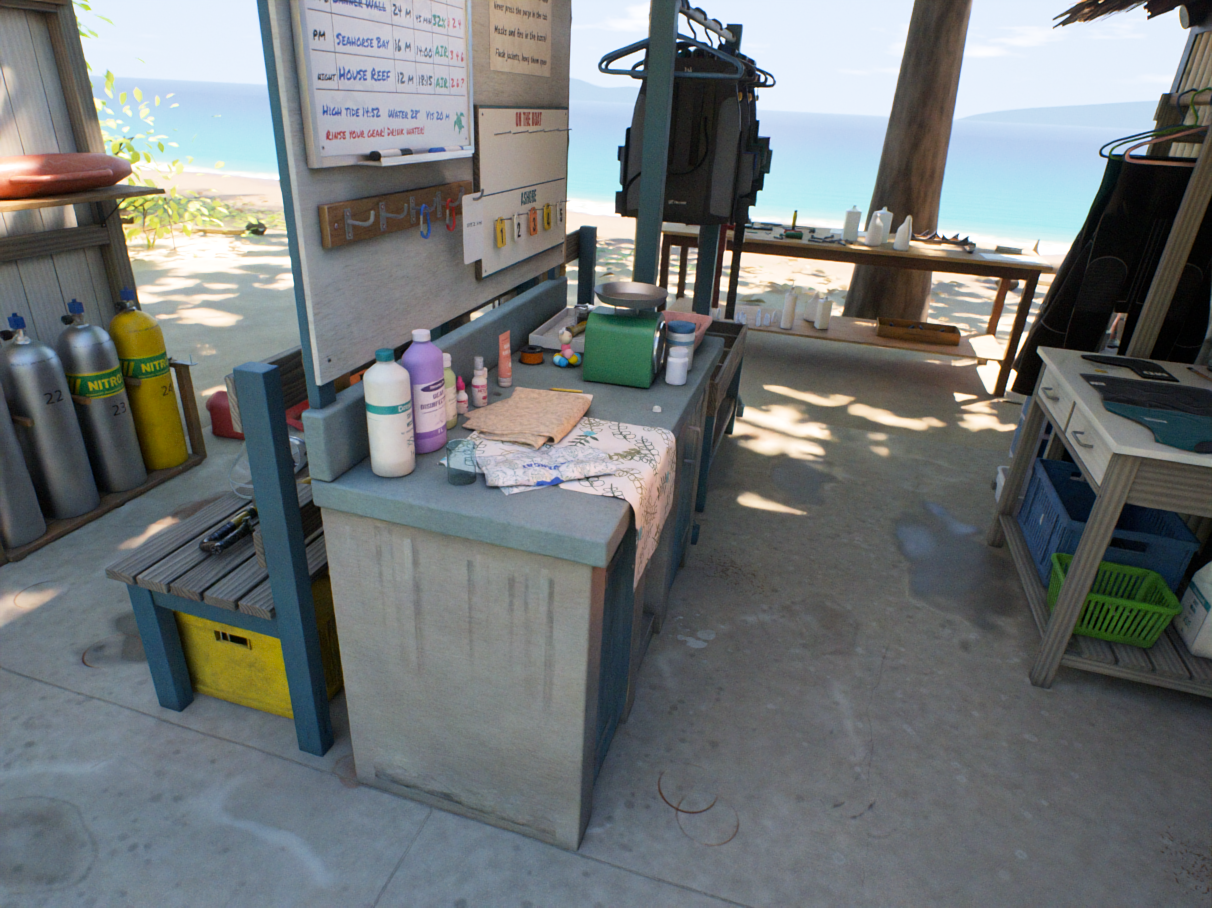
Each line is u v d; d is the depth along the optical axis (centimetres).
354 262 137.9
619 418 176.8
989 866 167.6
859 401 435.2
